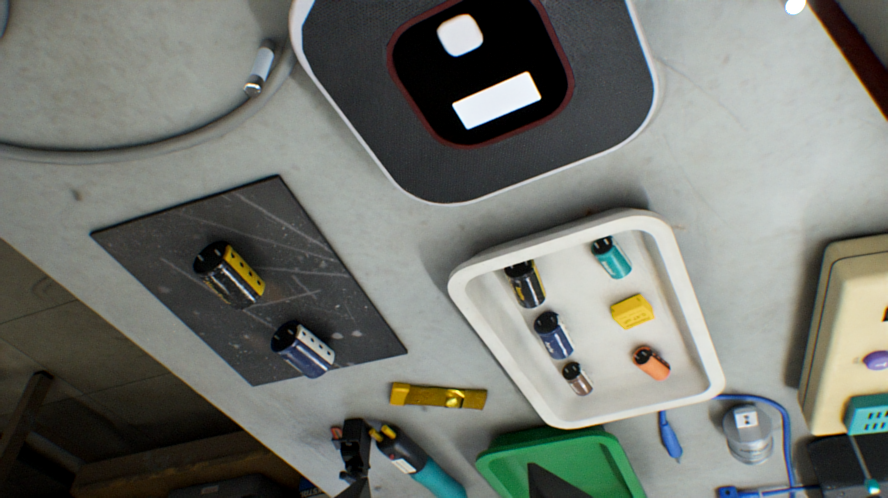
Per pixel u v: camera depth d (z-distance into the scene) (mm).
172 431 2104
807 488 543
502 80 240
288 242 353
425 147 262
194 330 411
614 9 220
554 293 379
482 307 365
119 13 266
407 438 491
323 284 377
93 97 294
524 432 488
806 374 414
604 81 239
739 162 313
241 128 305
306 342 393
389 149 263
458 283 345
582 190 327
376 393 464
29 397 1806
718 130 300
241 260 351
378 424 494
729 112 293
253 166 321
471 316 365
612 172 319
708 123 298
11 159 320
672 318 392
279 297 386
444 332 412
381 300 391
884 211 333
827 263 343
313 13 223
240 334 413
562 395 448
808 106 290
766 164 313
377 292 386
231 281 347
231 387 462
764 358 425
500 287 376
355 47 232
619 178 321
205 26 269
